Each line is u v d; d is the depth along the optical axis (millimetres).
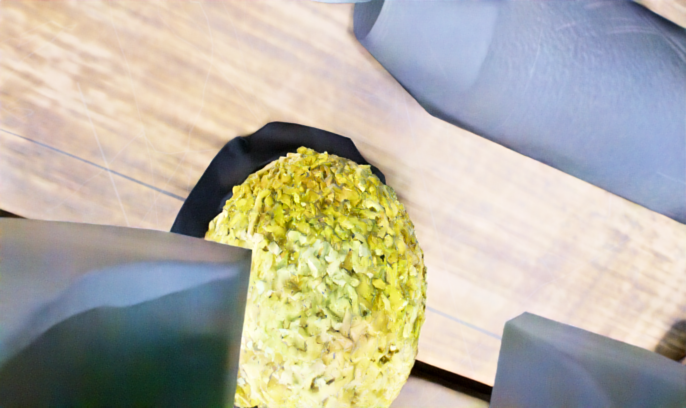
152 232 109
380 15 206
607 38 213
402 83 218
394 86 236
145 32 210
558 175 260
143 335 79
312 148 223
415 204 244
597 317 274
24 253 71
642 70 215
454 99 211
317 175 204
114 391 76
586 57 211
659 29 222
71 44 205
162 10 211
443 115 216
